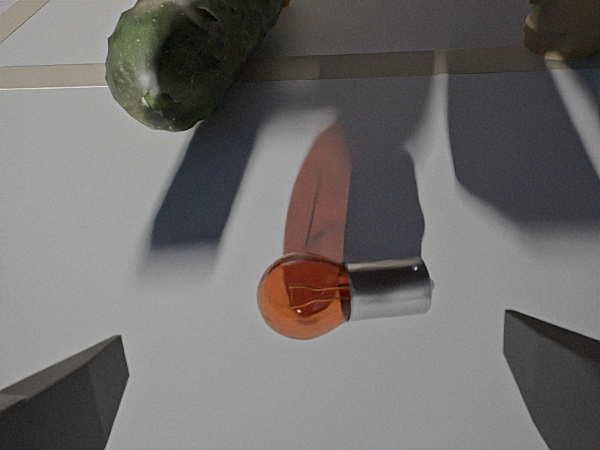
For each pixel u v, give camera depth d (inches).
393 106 8.18
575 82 8.21
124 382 4.03
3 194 7.37
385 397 4.61
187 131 8.18
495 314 5.15
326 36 10.32
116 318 5.54
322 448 4.33
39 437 2.98
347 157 7.30
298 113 8.28
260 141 7.79
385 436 4.36
